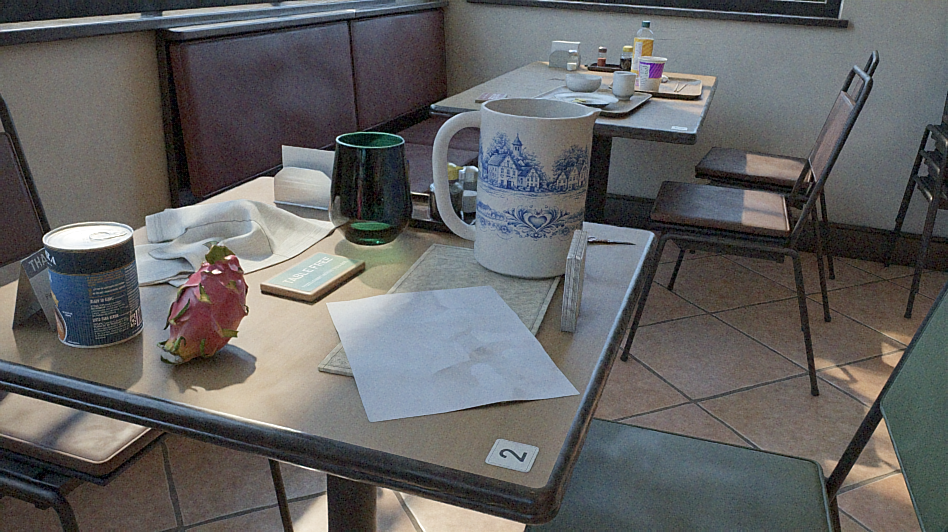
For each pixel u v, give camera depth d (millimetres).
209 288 835
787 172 2770
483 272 1102
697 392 2272
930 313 1031
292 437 726
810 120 3274
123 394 779
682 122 2214
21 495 1137
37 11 1751
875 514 1799
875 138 3219
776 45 3222
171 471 1829
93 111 1816
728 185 2769
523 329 939
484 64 3631
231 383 804
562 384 831
